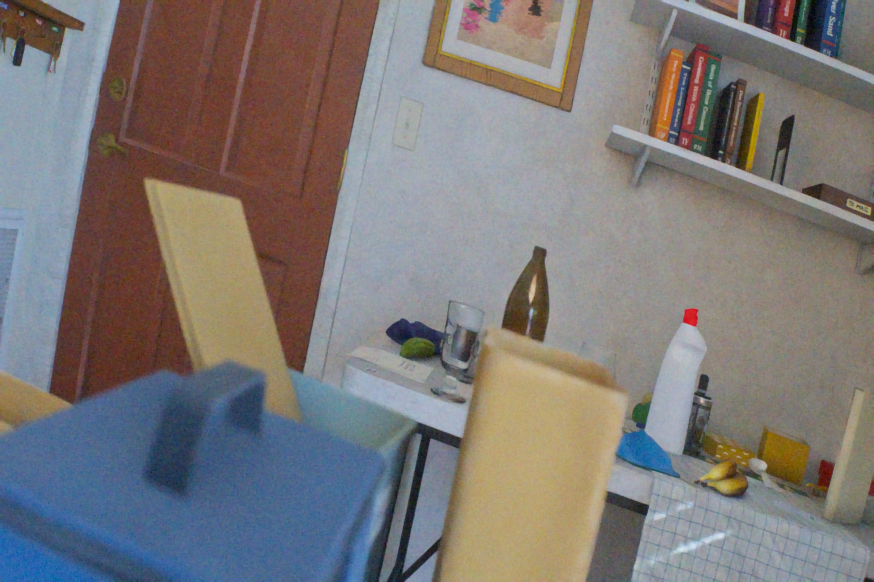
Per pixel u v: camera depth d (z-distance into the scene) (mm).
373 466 403
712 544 1481
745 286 2155
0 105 2134
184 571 237
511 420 455
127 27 2384
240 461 343
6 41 2094
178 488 286
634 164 2167
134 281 2406
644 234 2190
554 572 456
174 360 2392
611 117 2193
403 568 2311
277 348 595
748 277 2153
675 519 1489
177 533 257
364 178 2293
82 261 2428
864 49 2085
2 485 241
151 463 287
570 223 2217
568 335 2227
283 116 2325
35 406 641
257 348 559
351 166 2283
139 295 2405
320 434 424
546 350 585
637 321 2200
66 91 2420
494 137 2239
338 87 2297
